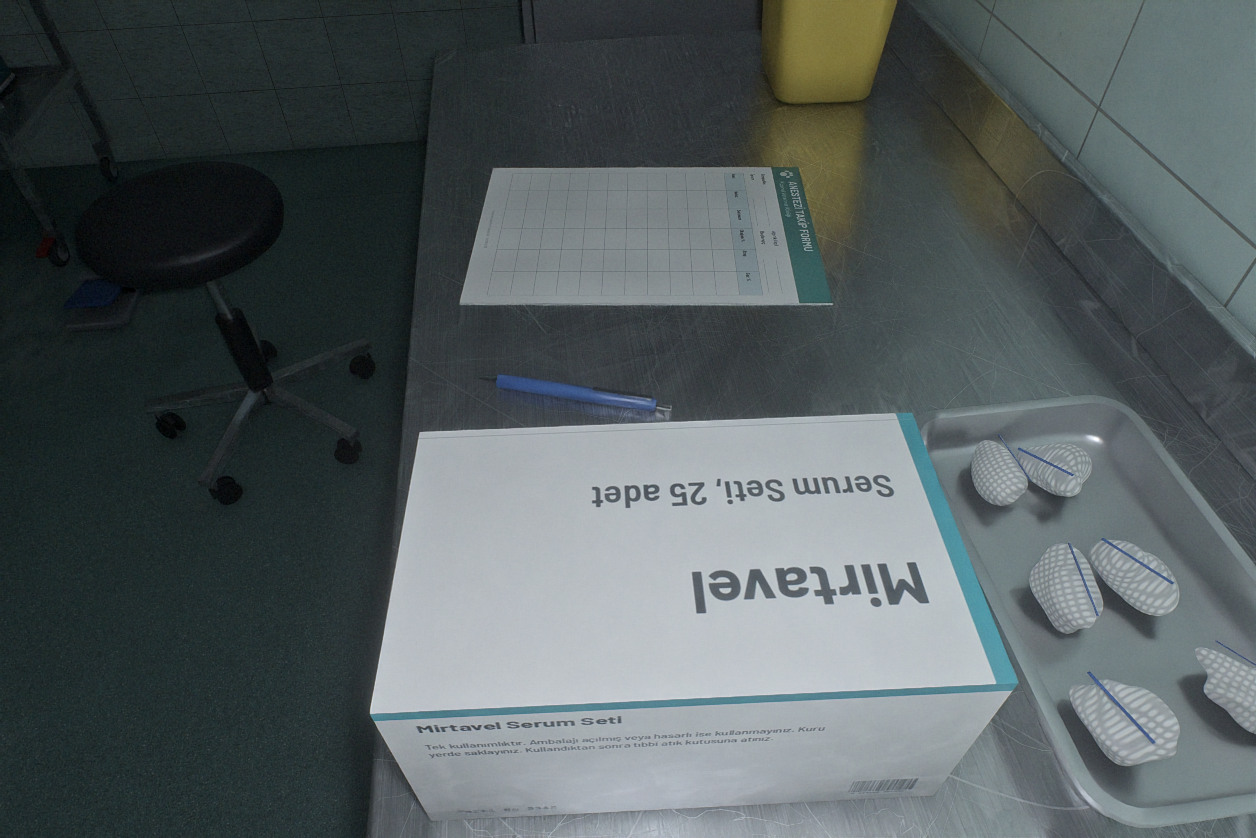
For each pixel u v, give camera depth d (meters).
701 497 0.363
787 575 0.334
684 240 0.705
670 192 0.759
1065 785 0.392
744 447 0.383
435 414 0.566
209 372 1.919
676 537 0.348
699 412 0.565
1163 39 0.581
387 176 2.521
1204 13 0.544
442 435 0.390
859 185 0.766
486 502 0.362
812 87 0.862
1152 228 0.610
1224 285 0.550
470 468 0.375
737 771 0.354
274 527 1.608
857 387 0.581
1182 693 0.422
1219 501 0.508
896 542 0.345
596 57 0.969
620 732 0.318
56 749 1.311
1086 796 0.362
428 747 0.320
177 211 1.389
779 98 0.879
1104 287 0.639
